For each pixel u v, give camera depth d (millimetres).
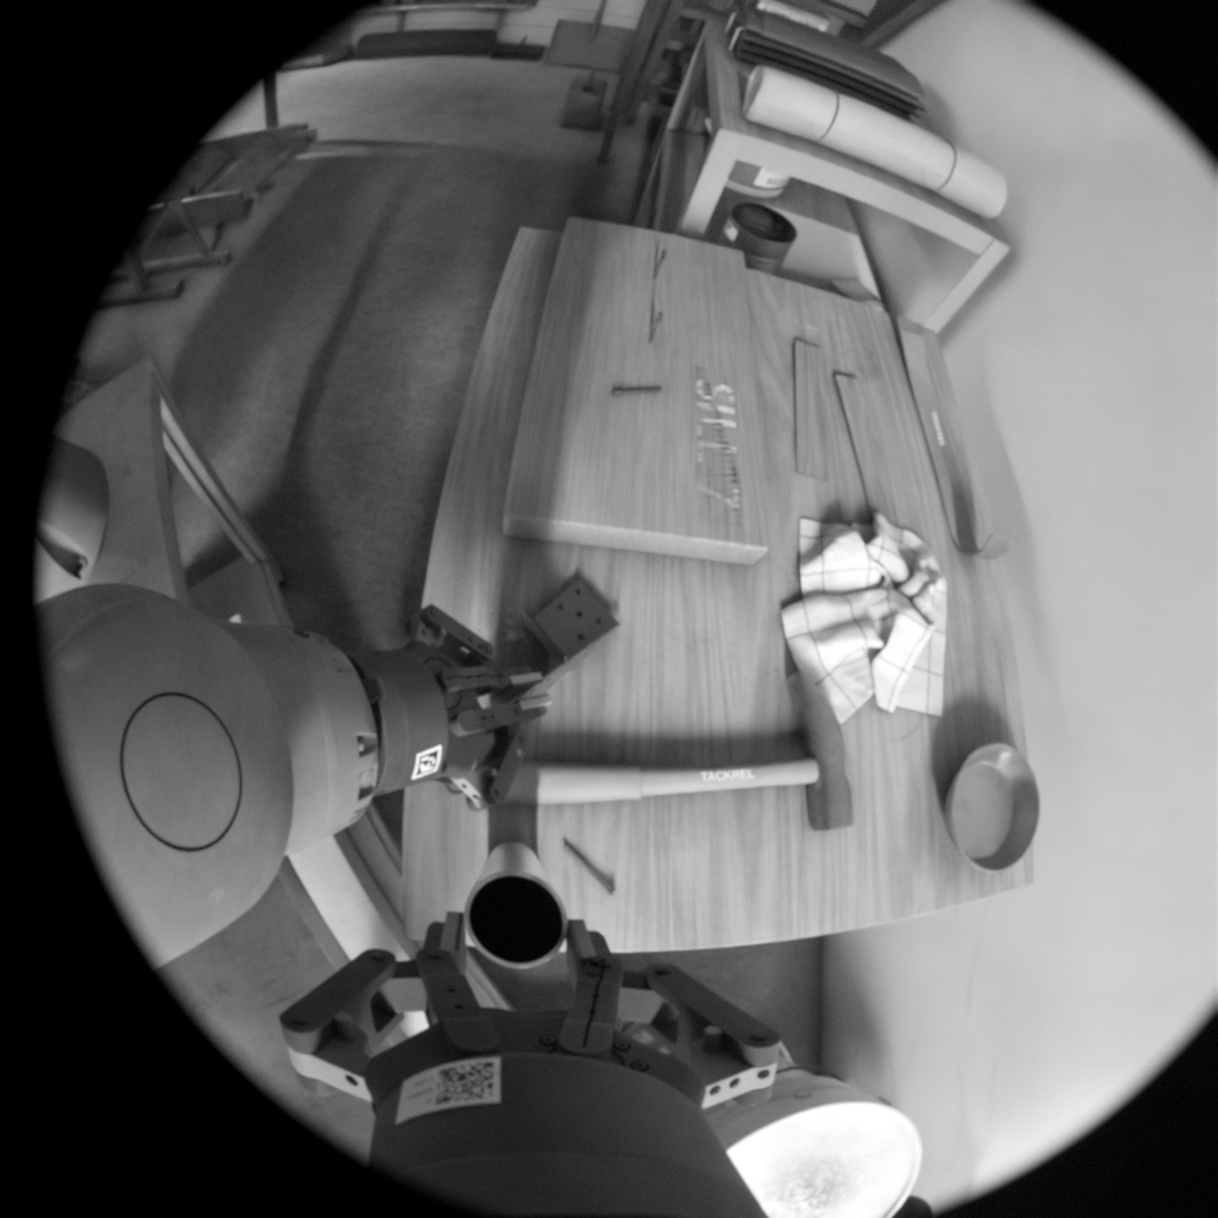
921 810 534
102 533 389
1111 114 524
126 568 397
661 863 448
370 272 1479
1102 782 610
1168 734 524
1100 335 654
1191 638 511
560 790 422
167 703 107
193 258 1239
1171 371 537
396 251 1537
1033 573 792
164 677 109
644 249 651
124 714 92
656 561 545
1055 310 738
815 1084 515
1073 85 578
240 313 1287
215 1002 289
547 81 2257
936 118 987
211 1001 287
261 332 1292
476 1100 64
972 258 930
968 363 958
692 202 763
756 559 560
